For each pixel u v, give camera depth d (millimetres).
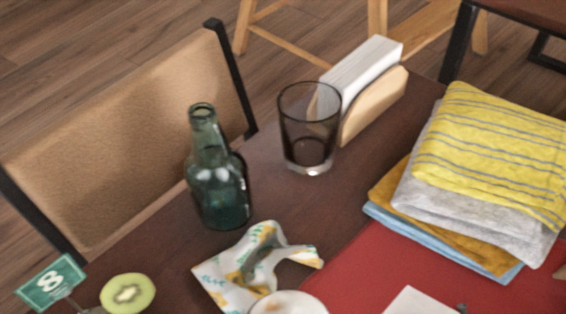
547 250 784
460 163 815
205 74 951
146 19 2190
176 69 902
